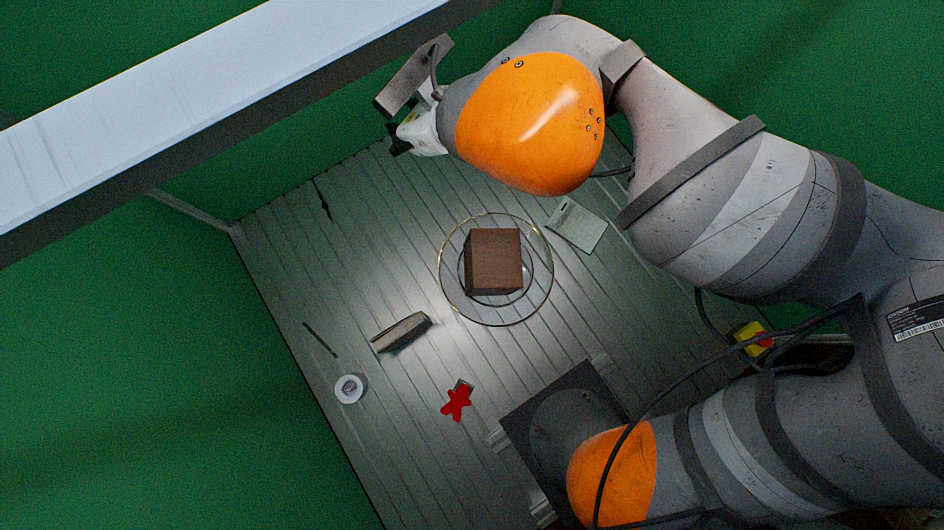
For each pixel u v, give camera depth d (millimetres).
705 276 291
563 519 845
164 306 627
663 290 1015
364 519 822
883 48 524
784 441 319
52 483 345
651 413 941
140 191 128
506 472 908
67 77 537
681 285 1014
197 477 491
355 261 1023
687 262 290
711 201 259
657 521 419
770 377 350
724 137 258
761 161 253
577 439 704
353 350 982
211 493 497
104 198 122
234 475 552
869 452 262
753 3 629
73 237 534
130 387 478
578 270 1021
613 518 466
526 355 970
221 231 1014
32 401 368
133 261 621
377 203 1061
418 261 1024
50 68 517
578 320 991
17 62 492
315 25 129
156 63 125
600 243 1039
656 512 428
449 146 413
